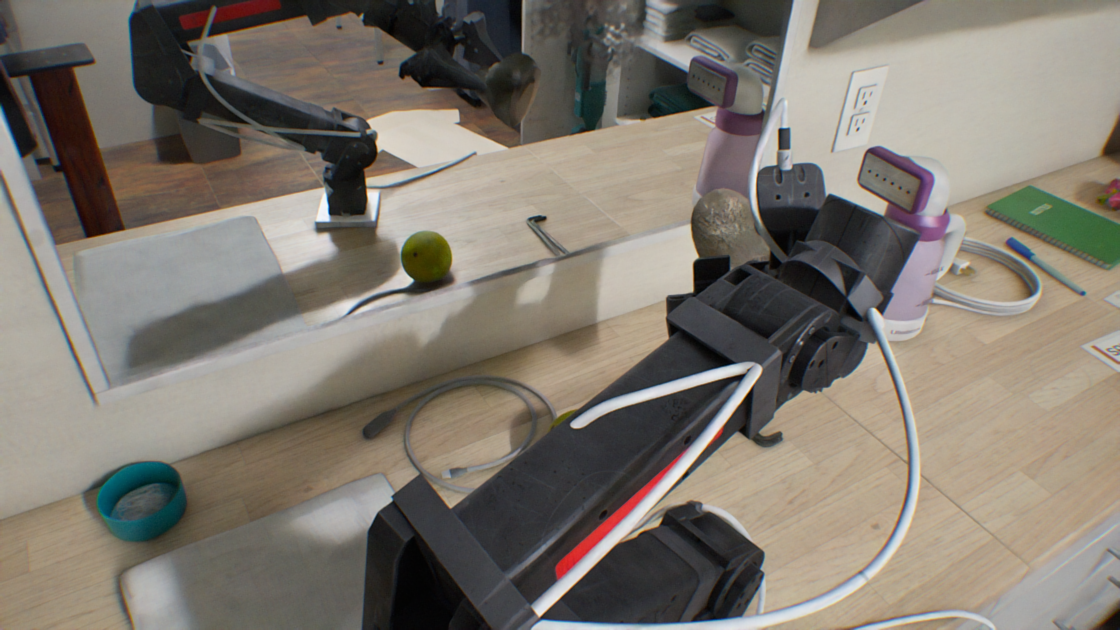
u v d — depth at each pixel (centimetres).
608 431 39.0
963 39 109.8
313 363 82.8
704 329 42.7
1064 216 129.0
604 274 98.3
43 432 71.2
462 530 34.2
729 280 46.5
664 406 39.9
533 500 36.4
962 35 109.2
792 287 49.0
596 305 100.7
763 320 43.8
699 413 39.7
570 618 41.6
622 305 103.3
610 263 97.8
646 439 38.5
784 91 96.9
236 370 78.4
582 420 39.1
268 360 79.7
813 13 92.2
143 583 66.6
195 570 68.3
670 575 50.8
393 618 40.9
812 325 42.9
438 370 92.7
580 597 44.9
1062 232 124.6
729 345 41.5
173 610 66.3
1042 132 136.0
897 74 106.5
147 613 65.8
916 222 92.9
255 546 70.7
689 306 44.2
